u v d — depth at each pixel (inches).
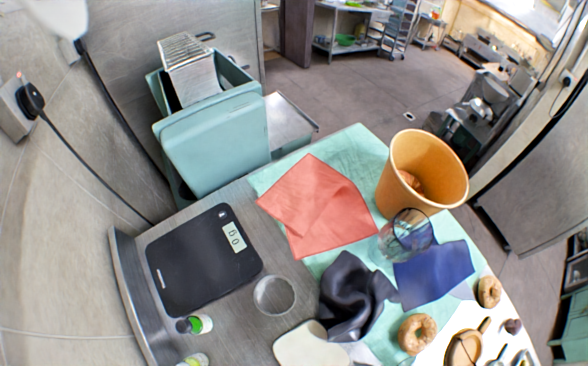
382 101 81.85
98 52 15.02
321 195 17.68
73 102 11.77
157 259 13.82
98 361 5.03
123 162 22.14
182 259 14.01
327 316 11.88
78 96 12.88
